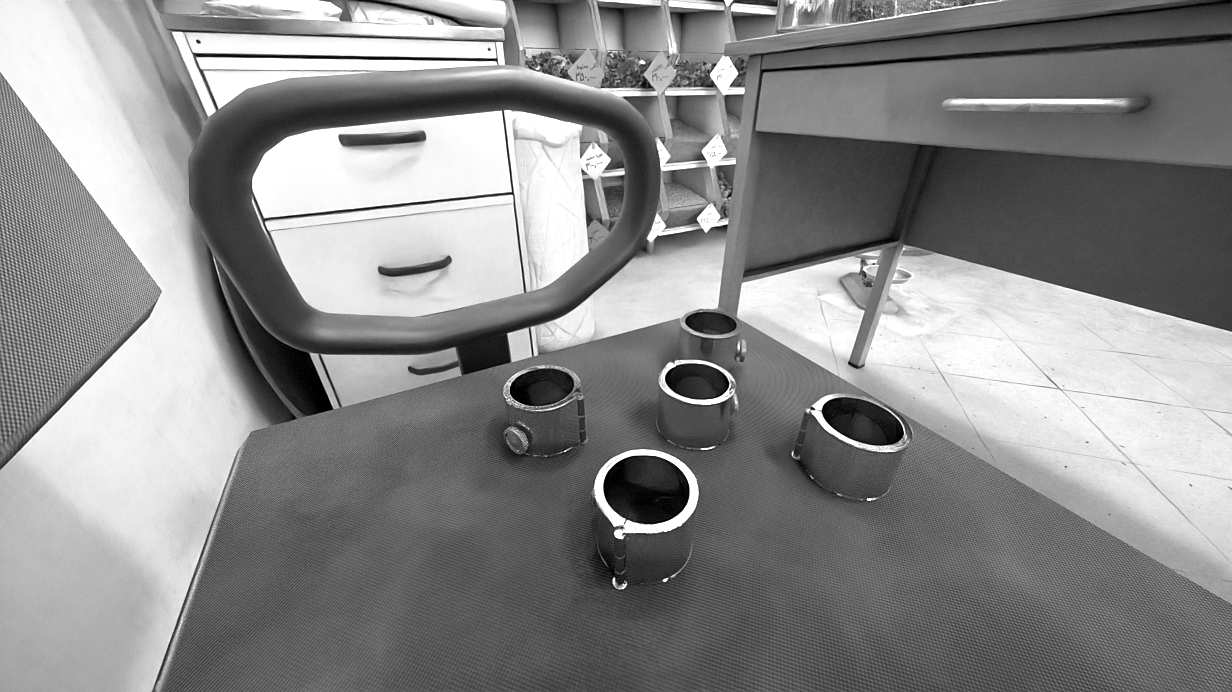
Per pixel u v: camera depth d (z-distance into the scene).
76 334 0.172
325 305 0.796
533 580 0.209
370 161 0.731
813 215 0.863
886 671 0.174
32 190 0.175
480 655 0.181
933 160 0.923
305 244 0.740
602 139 1.621
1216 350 1.244
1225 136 0.306
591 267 0.425
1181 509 0.780
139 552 0.405
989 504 0.243
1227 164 0.308
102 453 0.393
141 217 0.552
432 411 0.323
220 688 0.173
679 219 2.017
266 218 0.702
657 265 1.935
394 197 0.770
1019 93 0.396
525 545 0.226
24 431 0.143
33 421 0.147
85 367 0.172
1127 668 0.174
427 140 0.755
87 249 0.193
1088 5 0.332
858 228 0.948
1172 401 1.047
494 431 0.303
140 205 0.557
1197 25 0.304
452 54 0.719
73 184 0.199
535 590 0.205
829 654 0.180
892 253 1.028
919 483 0.257
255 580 0.211
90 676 0.327
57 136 0.442
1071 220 0.757
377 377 0.900
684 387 0.314
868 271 1.500
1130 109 0.325
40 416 0.151
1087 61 0.355
